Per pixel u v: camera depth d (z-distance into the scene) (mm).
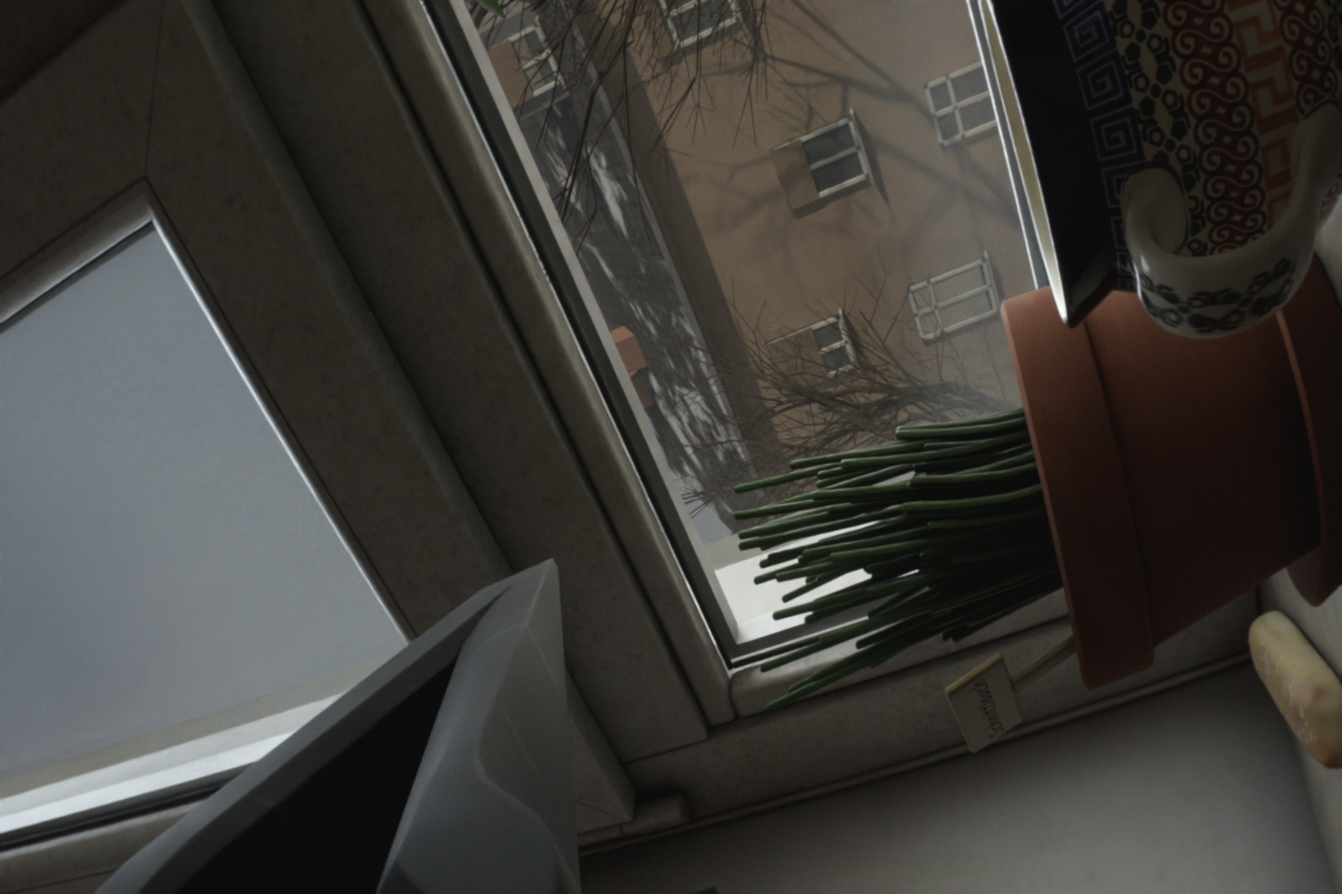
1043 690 653
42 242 524
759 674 687
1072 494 350
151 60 470
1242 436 343
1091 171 265
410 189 521
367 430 568
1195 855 571
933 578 397
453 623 126
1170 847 581
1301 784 563
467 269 541
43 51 494
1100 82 258
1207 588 360
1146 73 252
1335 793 481
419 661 117
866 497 406
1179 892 563
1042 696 656
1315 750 430
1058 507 351
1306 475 342
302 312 534
